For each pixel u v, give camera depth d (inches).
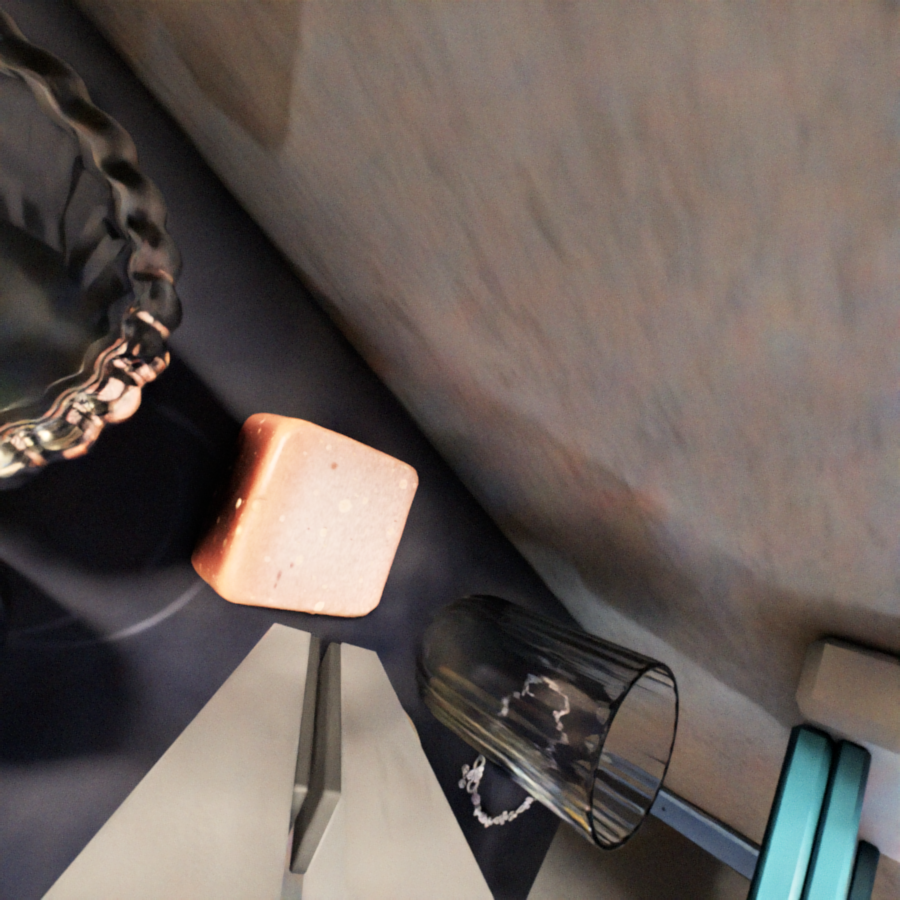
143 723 5.92
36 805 5.27
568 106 3.17
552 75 3.08
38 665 5.19
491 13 3.00
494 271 4.71
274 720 2.26
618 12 2.64
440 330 6.00
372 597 6.42
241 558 5.22
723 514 5.59
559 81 3.08
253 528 5.29
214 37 4.40
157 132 5.52
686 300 3.77
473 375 6.36
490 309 5.18
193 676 6.27
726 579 6.67
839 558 5.03
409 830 1.97
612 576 8.89
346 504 6.04
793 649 7.10
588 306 4.39
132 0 4.62
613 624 11.02
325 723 2.46
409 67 3.58
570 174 3.52
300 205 5.64
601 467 6.31
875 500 4.19
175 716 6.16
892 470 3.87
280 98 4.53
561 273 4.27
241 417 6.43
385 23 3.42
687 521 6.13
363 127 4.25
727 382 4.15
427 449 8.63
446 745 9.56
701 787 22.24
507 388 6.15
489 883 10.88
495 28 3.05
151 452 5.76
